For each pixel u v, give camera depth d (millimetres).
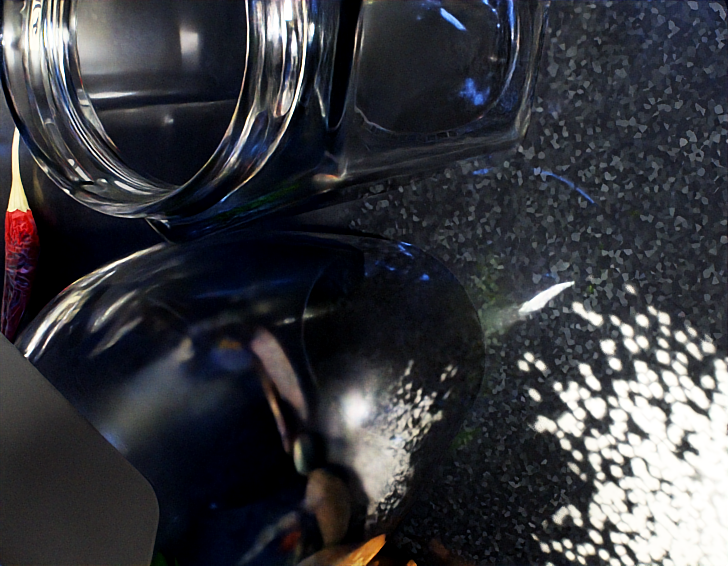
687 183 208
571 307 228
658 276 216
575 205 222
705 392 216
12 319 324
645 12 204
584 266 224
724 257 207
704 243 209
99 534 84
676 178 209
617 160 215
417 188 243
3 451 76
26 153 316
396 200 247
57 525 79
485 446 249
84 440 87
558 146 221
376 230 252
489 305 240
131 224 297
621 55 209
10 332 327
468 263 240
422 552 267
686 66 202
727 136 201
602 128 215
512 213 231
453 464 255
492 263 237
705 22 198
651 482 227
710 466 218
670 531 228
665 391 221
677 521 226
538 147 224
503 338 240
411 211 245
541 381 237
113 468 90
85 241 310
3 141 321
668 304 216
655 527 229
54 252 319
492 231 235
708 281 210
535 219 228
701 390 216
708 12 197
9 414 79
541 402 238
